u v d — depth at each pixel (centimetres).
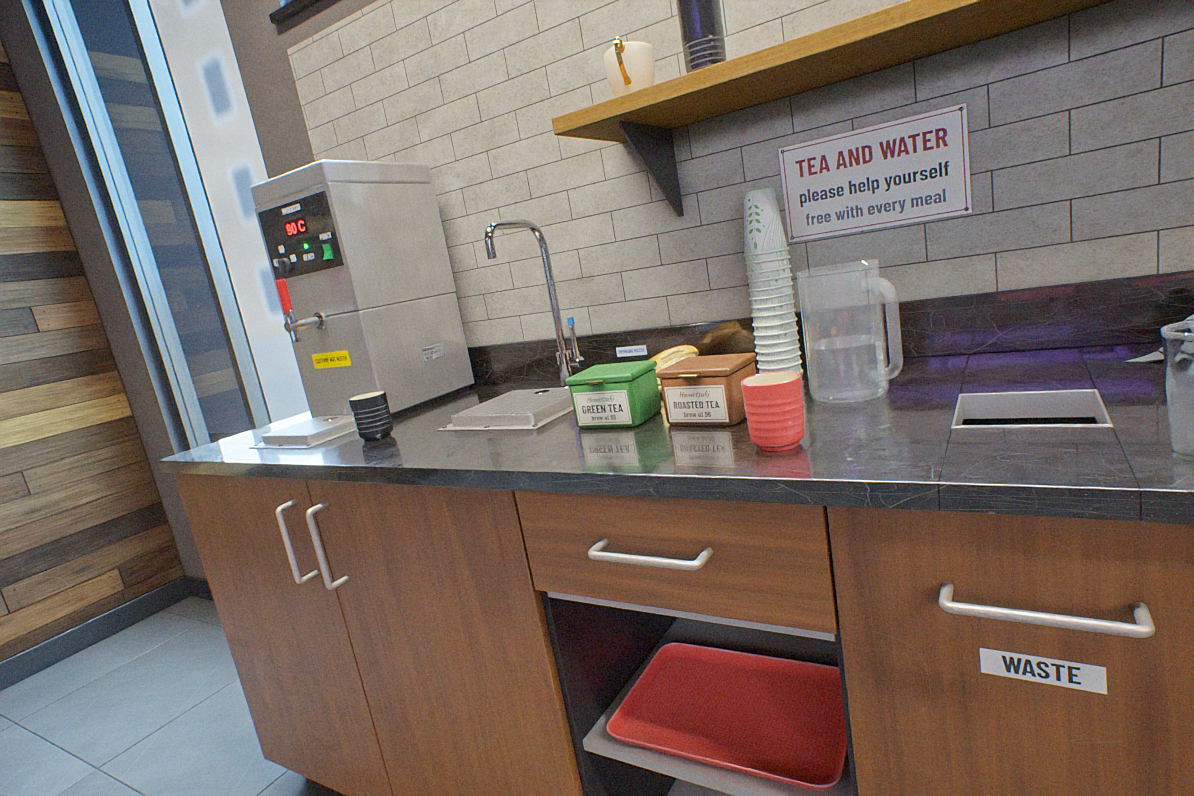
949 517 65.7
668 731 104.6
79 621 267.0
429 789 128.9
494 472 94.3
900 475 67.1
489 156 154.0
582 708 107.0
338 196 136.3
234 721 200.3
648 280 141.5
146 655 252.3
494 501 98.3
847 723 79.7
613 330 149.2
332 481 118.3
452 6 148.4
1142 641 60.1
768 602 78.9
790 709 104.7
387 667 125.2
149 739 199.5
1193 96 92.0
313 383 154.6
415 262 153.3
